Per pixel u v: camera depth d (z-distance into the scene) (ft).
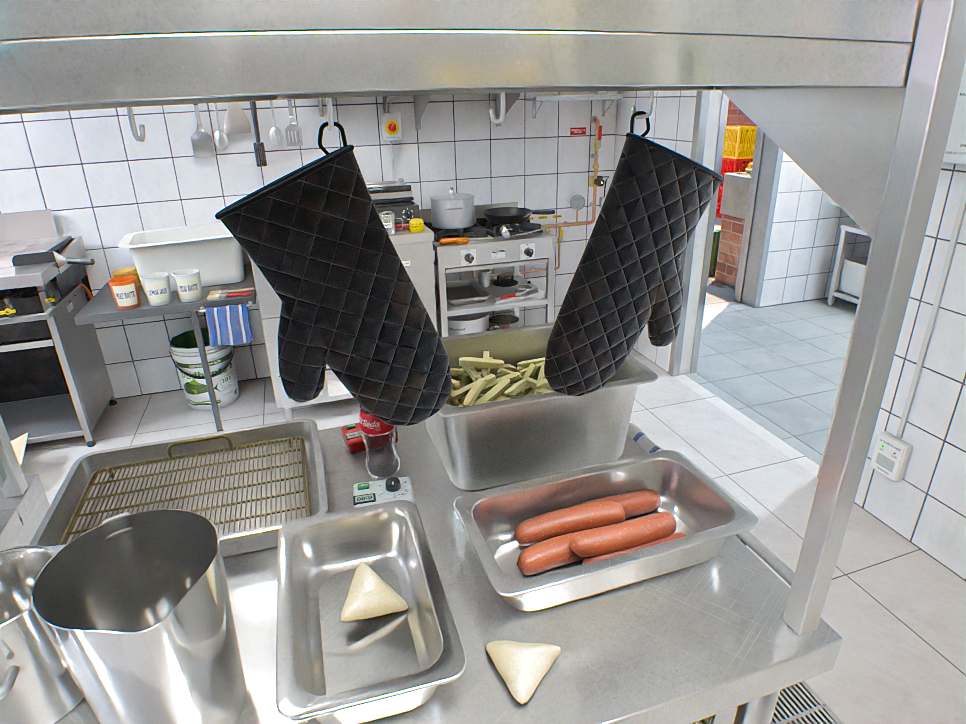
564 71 1.137
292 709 1.570
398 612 2.136
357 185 1.935
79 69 0.908
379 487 2.710
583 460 2.894
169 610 1.885
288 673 1.674
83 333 9.183
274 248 1.920
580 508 2.415
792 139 1.774
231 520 2.545
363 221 1.981
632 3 1.125
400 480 2.756
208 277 9.006
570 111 10.959
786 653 1.929
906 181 1.417
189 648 1.495
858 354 1.624
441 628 1.814
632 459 2.638
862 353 1.611
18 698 1.647
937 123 1.349
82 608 1.668
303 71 1.006
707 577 2.258
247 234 1.885
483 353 3.258
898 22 1.314
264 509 2.701
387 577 2.297
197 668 1.540
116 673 1.419
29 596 1.923
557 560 2.275
